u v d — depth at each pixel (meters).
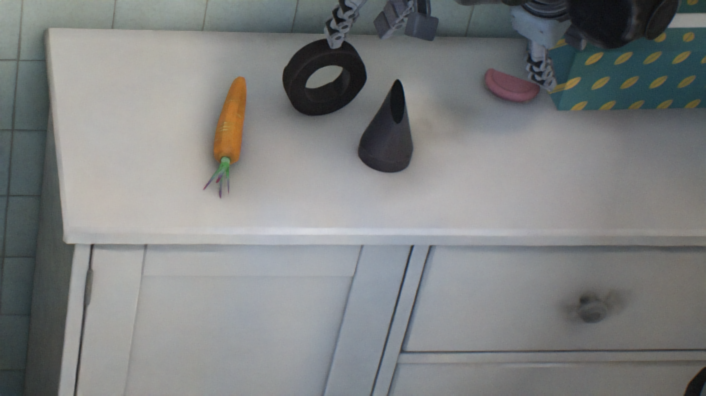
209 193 1.841
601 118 2.015
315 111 1.957
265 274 1.864
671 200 1.911
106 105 1.939
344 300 1.910
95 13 2.068
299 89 1.930
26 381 2.390
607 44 1.638
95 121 1.915
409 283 1.897
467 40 2.110
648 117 2.026
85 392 1.953
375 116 1.900
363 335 1.940
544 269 1.903
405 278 1.892
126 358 1.925
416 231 1.831
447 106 2.003
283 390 1.994
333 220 1.827
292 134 1.933
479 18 2.132
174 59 2.019
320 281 1.888
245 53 2.043
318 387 1.997
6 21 2.063
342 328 1.931
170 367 1.950
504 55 2.094
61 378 1.935
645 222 1.877
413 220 1.841
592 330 1.974
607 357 2.009
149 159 1.874
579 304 1.945
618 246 1.892
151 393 1.974
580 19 1.652
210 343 1.932
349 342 1.945
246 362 1.958
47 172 2.128
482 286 1.910
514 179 1.911
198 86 1.984
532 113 2.009
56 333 1.982
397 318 1.930
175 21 2.088
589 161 1.950
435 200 1.870
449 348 1.968
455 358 1.982
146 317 1.895
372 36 2.096
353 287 1.891
